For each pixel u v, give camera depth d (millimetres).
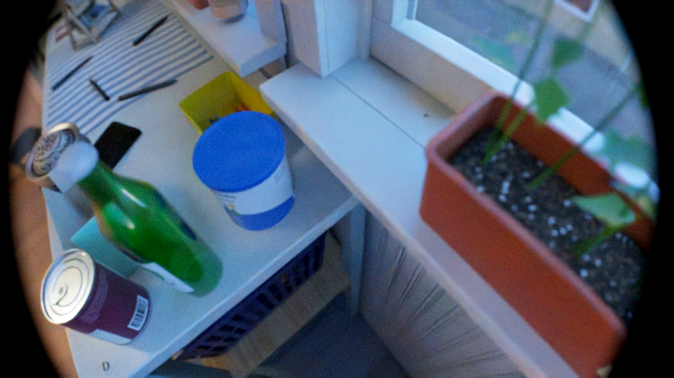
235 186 305
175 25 735
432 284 461
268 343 692
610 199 137
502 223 162
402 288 591
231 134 349
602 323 134
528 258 162
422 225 256
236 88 518
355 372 1062
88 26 697
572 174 198
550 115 128
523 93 261
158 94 578
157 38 707
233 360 674
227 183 310
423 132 313
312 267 711
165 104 558
